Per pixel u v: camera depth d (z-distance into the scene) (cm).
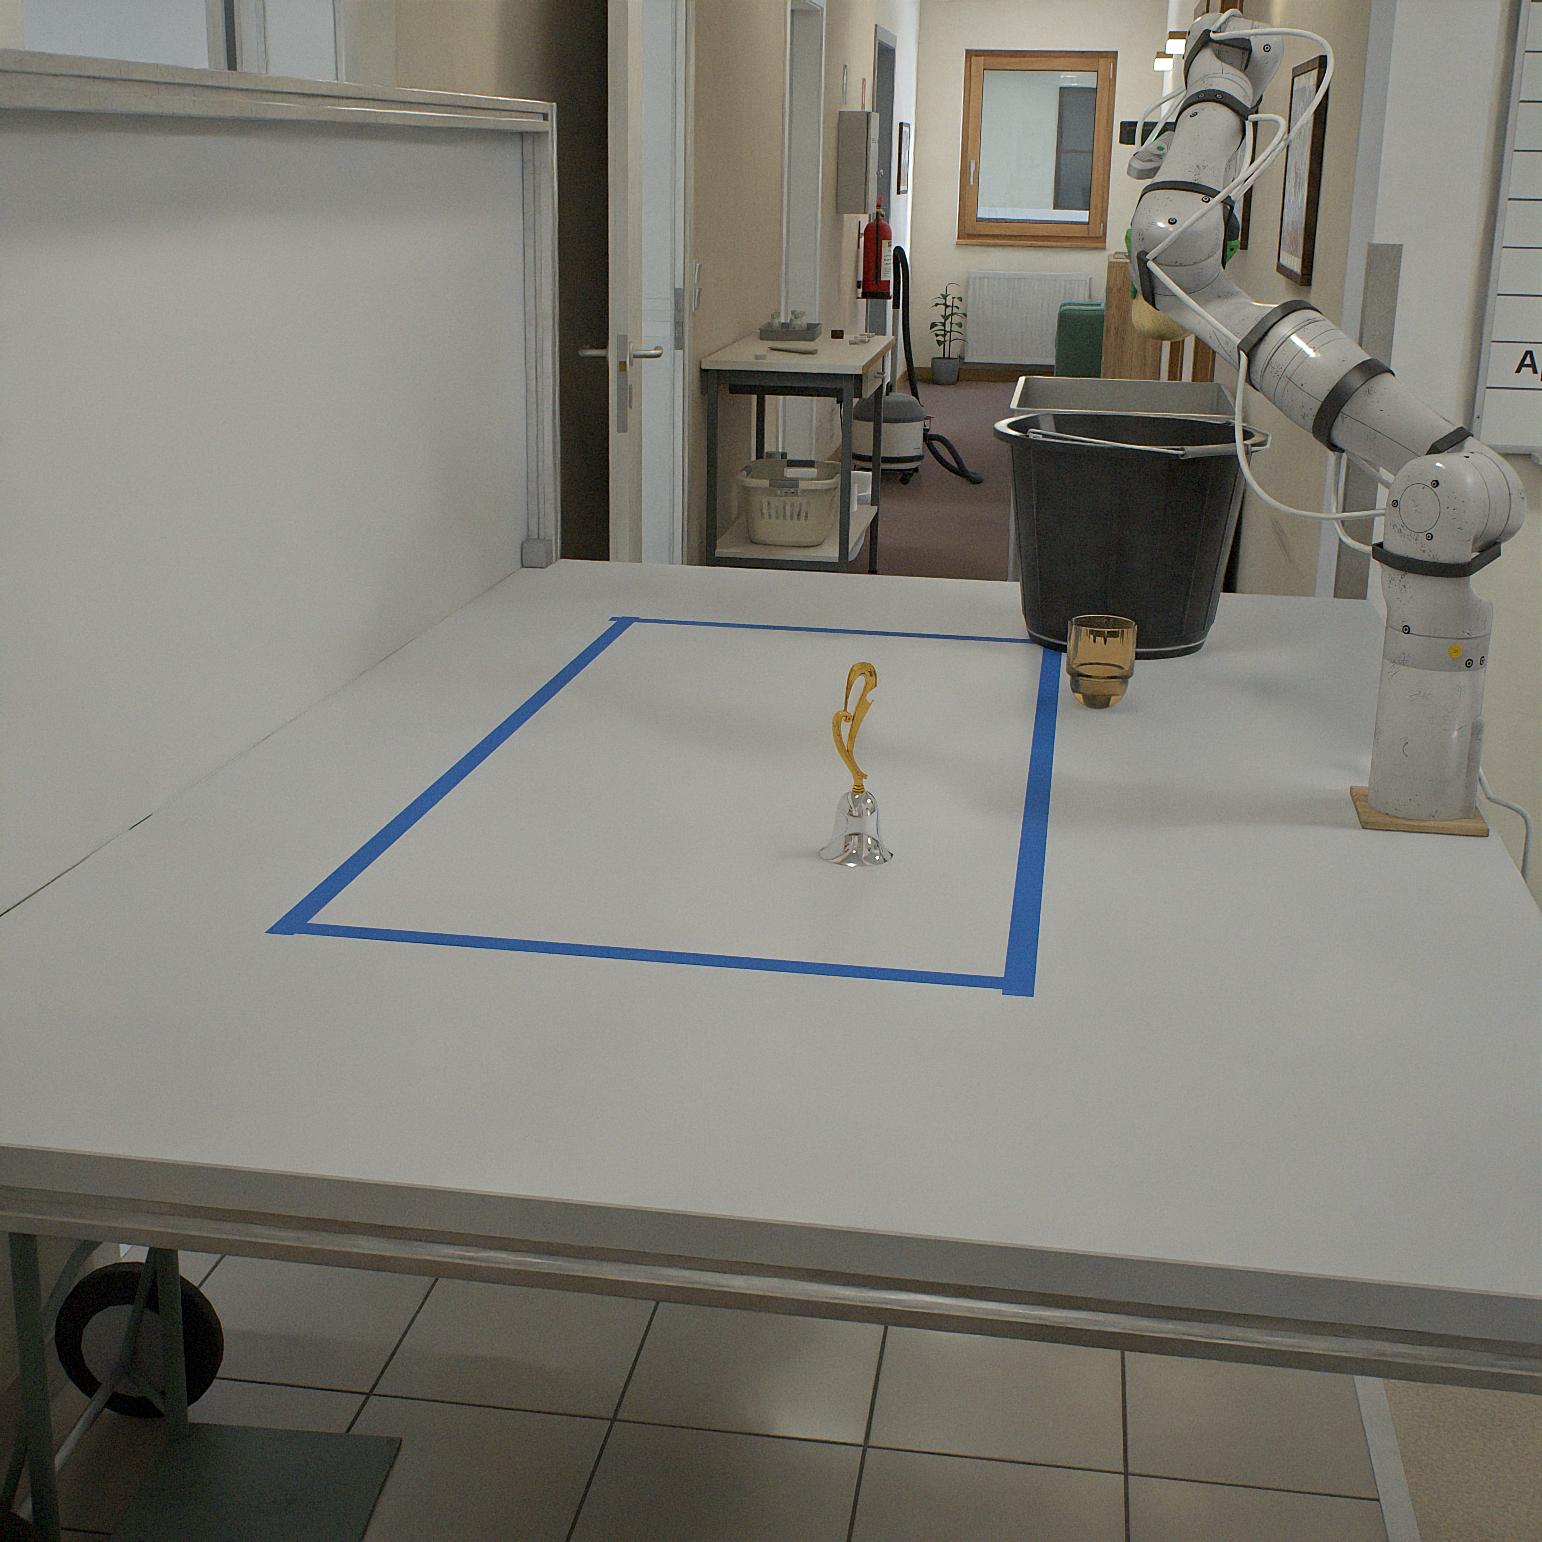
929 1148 126.9
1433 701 186.2
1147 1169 124.8
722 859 178.1
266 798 192.3
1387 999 150.9
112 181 172.2
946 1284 118.4
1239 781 203.4
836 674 242.2
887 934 161.7
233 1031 141.7
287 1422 246.9
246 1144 125.7
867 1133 128.7
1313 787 201.9
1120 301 1102.0
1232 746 215.6
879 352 679.7
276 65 320.1
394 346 242.0
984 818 190.5
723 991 150.1
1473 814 190.0
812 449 923.1
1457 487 180.2
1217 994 151.3
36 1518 203.7
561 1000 147.9
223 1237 125.7
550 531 302.4
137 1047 138.9
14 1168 125.6
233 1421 246.9
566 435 478.4
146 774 185.5
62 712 169.6
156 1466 236.9
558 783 198.5
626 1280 121.8
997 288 1386.2
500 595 281.5
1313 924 165.5
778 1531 229.1
